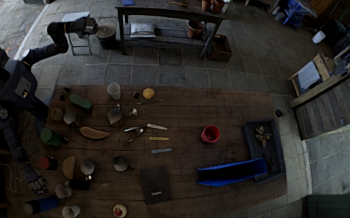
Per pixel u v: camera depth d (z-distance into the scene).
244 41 2.728
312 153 2.123
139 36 1.894
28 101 0.843
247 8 3.341
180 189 0.887
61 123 0.881
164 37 2.013
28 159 0.569
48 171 0.753
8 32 1.868
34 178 0.528
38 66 1.781
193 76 2.176
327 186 1.946
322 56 1.794
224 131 1.079
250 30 2.937
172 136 0.999
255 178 0.941
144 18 2.459
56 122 0.874
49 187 0.719
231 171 0.983
